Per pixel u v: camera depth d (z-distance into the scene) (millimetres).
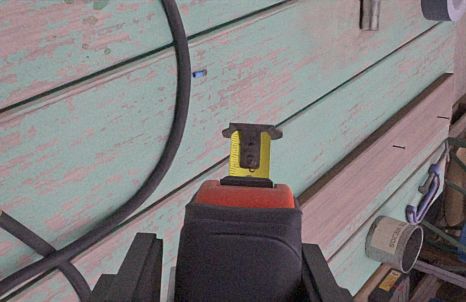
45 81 410
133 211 498
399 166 972
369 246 988
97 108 453
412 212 1116
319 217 773
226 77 573
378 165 895
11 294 440
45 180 431
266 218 120
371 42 817
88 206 471
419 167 1135
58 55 413
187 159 557
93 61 439
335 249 898
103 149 468
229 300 109
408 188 1106
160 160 526
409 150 992
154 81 495
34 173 421
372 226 991
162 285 574
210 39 540
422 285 3253
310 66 698
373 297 2386
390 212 1058
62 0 404
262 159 194
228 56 568
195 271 111
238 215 121
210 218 119
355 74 801
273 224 118
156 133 513
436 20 955
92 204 474
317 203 757
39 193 429
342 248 922
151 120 504
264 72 624
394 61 899
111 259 507
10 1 374
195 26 519
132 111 484
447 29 1058
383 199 1012
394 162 948
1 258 417
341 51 752
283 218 120
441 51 1062
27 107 404
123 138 483
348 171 811
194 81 537
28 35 390
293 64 667
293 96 684
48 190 435
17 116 399
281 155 696
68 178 447
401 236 952
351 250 952
